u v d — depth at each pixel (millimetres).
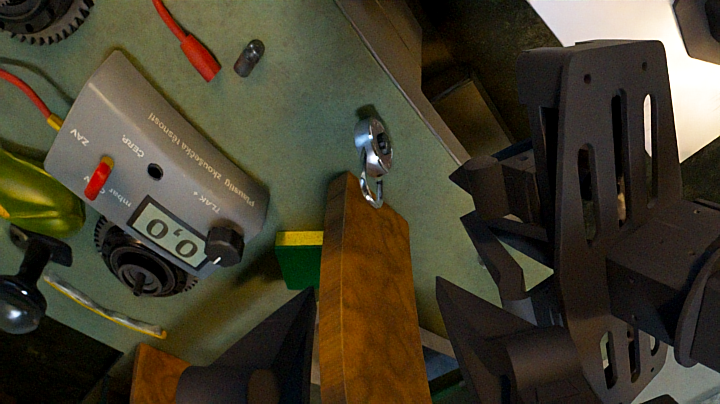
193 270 219
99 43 91
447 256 463
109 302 194
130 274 185
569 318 117
